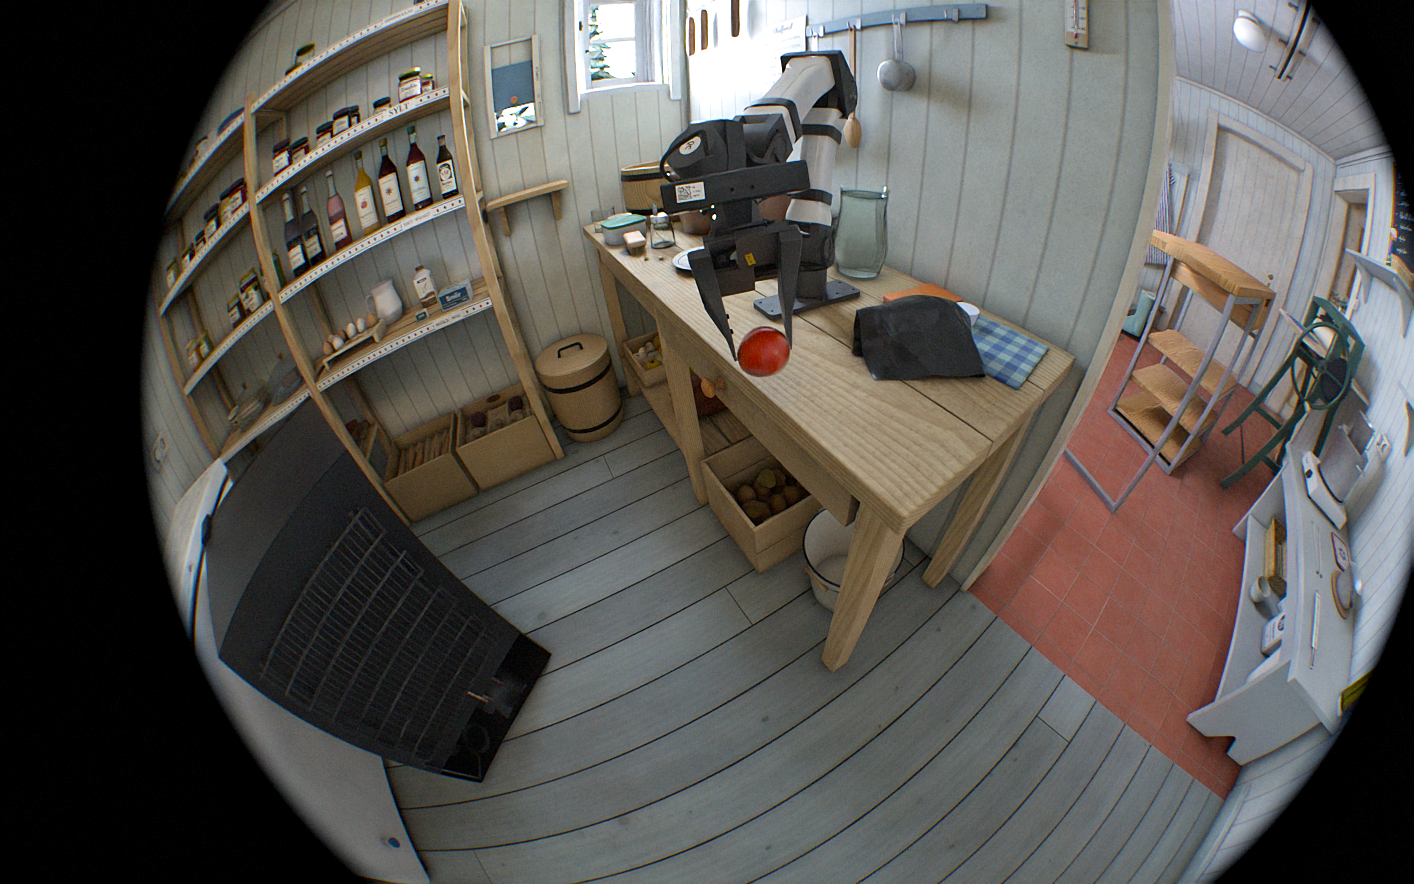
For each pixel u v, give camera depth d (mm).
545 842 383
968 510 839
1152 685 633
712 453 1219
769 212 937
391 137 693
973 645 897
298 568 215
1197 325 2279
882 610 1013
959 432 446
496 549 1095
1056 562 1073
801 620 997
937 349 539
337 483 319
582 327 1581
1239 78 727
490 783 472
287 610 167
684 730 731
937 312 548
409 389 1157
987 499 800
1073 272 543
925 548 1151
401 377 1114
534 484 1347
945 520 1035
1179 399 1354
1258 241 1468
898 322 547
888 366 546
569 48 929
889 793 593
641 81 1292
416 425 1231
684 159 334
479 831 326
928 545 1134
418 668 406
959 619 967
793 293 392
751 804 582
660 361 1516
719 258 387
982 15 427
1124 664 727
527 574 1041
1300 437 956
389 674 333
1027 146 513
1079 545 1109
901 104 669
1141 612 847
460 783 429
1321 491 423
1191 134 1575
